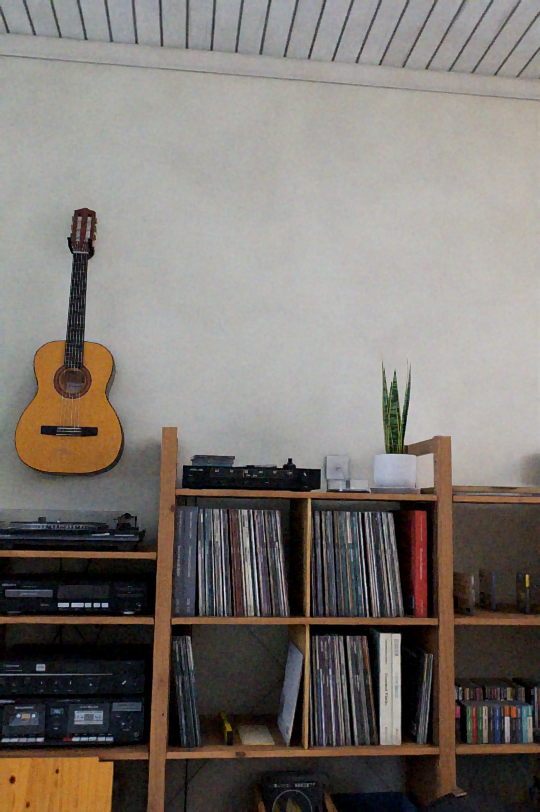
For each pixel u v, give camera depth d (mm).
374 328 2810
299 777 2469
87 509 2606
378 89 2939
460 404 2810
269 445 2708
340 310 2804
